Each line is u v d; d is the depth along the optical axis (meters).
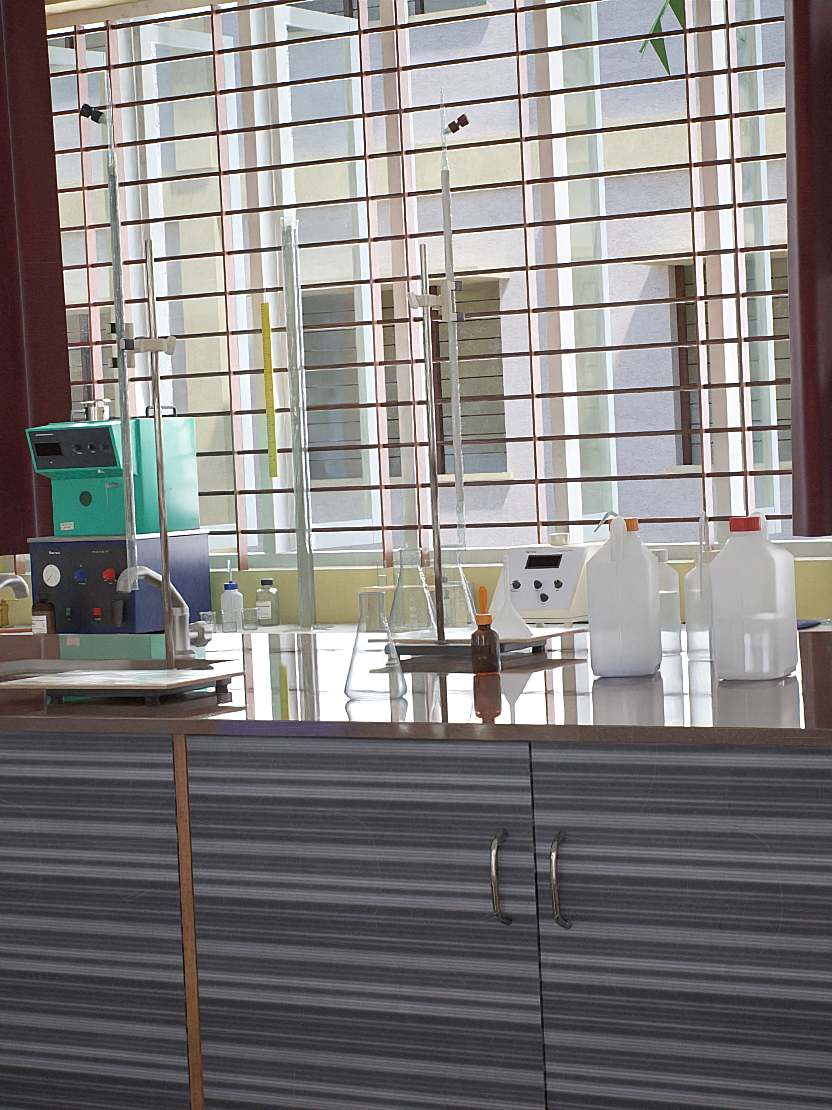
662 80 7.075
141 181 7.961
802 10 6.687
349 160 7.587
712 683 3.697
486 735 3.312
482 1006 3.372
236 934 3.561
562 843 3.300
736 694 3.528
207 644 4.694
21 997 3.757
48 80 8.011
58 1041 3.727
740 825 3.176
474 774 3.359
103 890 3.671
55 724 3.660
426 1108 3.423
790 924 3.150
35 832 3.727
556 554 6.837
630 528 3.925
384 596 7.591
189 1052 3.612
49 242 8.011
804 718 3.199
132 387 8.037
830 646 4.227
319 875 3.487
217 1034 3.586
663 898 3.233
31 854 3.733
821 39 6.715
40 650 4.959
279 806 3.514
